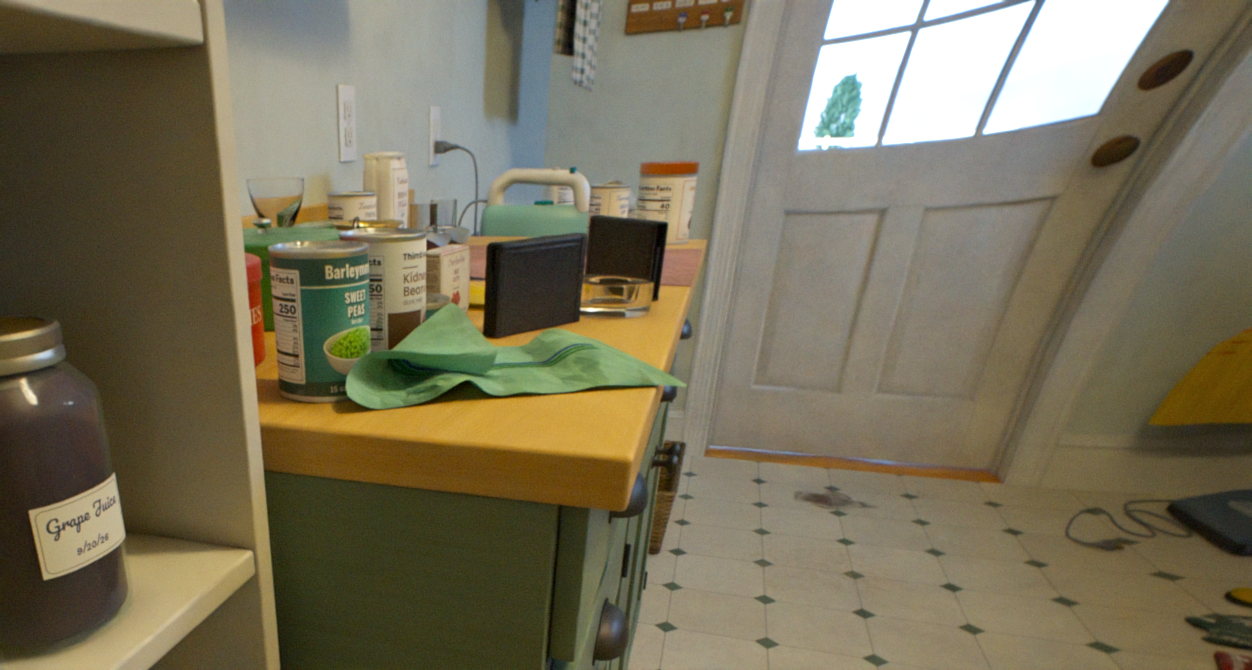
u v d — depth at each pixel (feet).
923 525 8.636
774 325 10.032
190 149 1.596
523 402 2.120
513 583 1.973
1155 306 8.634
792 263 9.691
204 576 1.831
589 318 3.078
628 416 1.993
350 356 2.119
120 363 1.861
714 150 9.188
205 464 1.897
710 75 8.924
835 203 9.302
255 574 1.984
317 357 2.097
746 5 8.605
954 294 9.303
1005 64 8.532
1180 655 6.510
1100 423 9.107
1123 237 8.468
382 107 5.221
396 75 5.353
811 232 9.500
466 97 6.750
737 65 8.814
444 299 2.846
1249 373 8.299
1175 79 8.340
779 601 7.292
